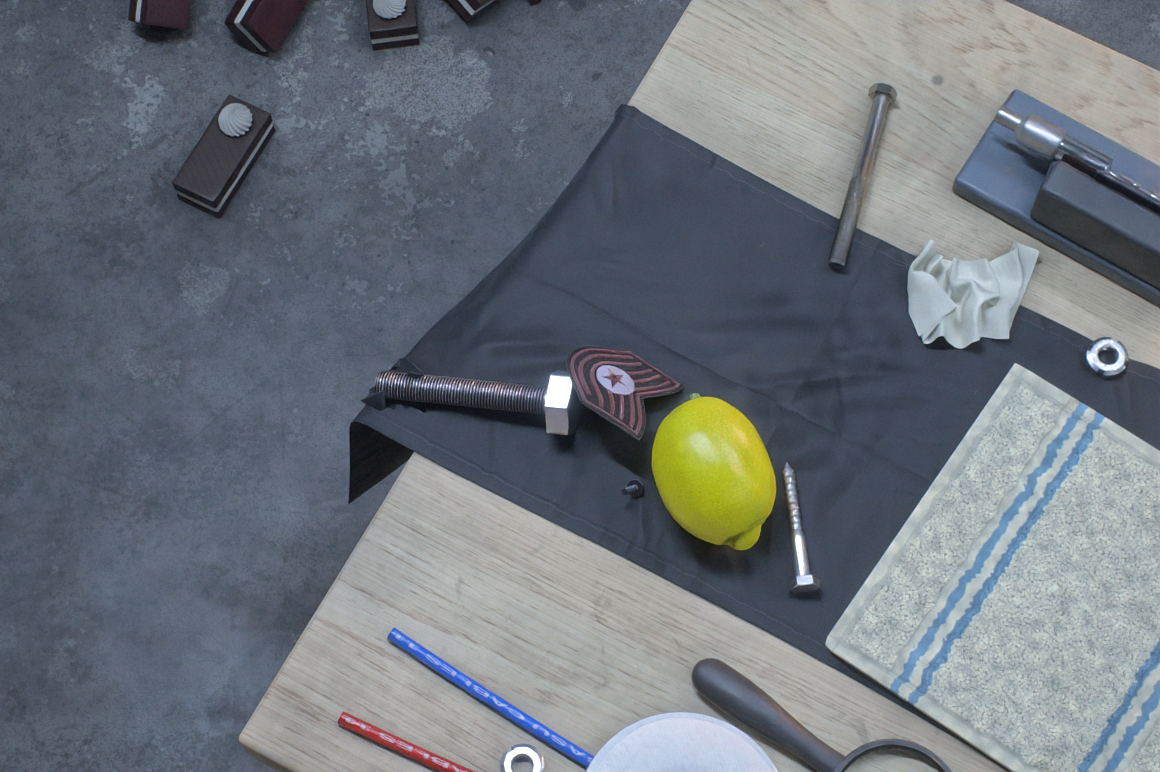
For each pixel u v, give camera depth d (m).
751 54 1.631
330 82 2.600
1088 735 1.441
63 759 2.315
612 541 1.496
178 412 2.453
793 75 1.625
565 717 1.455
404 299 2.502
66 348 2.481
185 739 2.323
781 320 1.555
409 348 2.480
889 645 1.463
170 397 2.460
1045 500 1.498
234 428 2.446
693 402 1.464
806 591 1.479
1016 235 1.579
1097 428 1.516
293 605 2.374
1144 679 1.454
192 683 2.344
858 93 1.620
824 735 1.451
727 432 1.444
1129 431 1.524
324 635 1.475
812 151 1.603
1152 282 1.539
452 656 1.470
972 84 1.622
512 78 2.602
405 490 1.511
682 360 1.543
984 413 1.522
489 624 1.478
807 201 1.589
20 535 2.403
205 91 2.596
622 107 1.612
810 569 1.490
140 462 2.432
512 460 1.518
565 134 2.576
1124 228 1.512
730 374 1.540
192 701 2.337
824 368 1.542
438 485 1.512
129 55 2.614
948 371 1.541
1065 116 1.593
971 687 1.453
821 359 1.544
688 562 1.491
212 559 2.393
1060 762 1.435
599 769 1.416
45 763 2.314
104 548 2.397
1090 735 1.441
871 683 1.462
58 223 2.536
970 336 1.536
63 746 2.320
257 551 2.396
